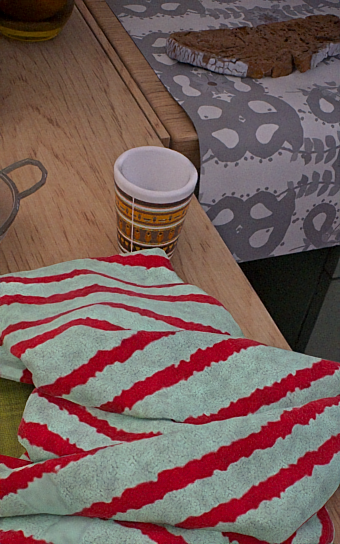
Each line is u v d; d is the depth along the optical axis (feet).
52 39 2.160
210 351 1.218
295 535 1.154
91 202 1.696
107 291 1.353
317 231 2.249
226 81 2.124
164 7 2.381
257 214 2.114
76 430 1.157
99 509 1.072
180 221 1.510
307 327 2.926
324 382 1.258
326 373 1.261
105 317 1.232
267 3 2.499
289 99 2.076
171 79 2.093
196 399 1.190
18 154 1.779
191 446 1.080
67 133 1.862
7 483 1.083
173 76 2.105
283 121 2.015
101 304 1.262
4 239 1.578
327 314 2.852
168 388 1.188
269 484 1.108
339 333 2.979
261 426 1.118
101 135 1.875
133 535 1.075
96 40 2.193
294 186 2.098
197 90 2.066
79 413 1.187
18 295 1.363
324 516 1.204
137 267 1.495
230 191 2.026
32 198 1.678
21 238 1.587
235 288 1.571
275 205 2.117
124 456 1.069
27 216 1.636
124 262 1.501
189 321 1.305
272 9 2.474
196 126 1.936
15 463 1.195
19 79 1.996
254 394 1.212
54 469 1.074
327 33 2.295
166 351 1.198
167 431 1.133
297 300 2.942
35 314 1.310
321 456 1.158
